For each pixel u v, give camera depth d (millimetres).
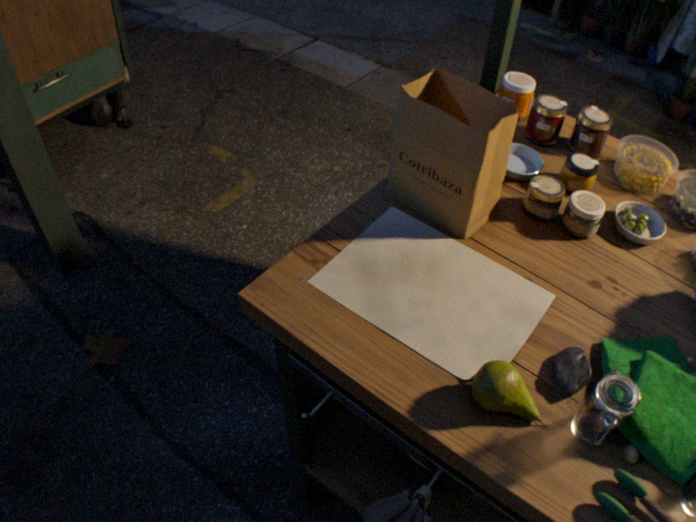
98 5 1990
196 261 1963
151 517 1356
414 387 685
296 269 808
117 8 2118
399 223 878
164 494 1401
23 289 1847
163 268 1936
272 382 1650
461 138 750
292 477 1454
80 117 2581
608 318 766
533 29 3427
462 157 769
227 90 2747
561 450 629
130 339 1706
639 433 605
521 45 3241
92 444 1482
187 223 2091
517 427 650
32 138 1524
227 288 1885
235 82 2803
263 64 2939
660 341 733
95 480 1411
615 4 3179
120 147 2412
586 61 3161
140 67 2919
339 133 2509
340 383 721
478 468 615
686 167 2478
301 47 3103
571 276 816
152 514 1362
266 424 1557
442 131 769
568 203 860
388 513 759
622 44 3392
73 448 1468
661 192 965
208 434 1527
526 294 789
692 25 2824
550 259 838
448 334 738
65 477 1409
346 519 1382
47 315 1776
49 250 1819
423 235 862
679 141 2631
